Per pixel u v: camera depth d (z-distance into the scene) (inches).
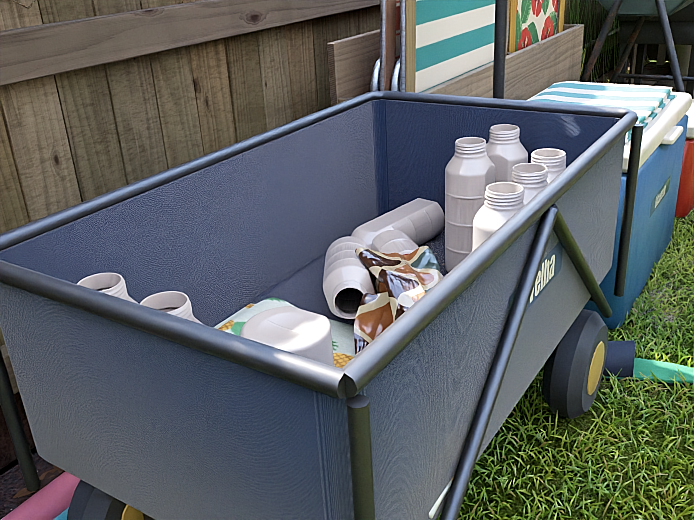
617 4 99.63
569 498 44.21
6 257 32.48
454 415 29.50
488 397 31.00
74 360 29.60
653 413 51.29
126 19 48.76
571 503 43.73
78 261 35.81
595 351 49.36
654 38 126.44
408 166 57.69
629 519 42.88
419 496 27.89
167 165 56.44
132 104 52.37
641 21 121.33
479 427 30.61
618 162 46.33
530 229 33.45
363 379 20.90
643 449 47.98
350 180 55.85
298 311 27.14
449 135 54.60
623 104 66.46
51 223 34.27
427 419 27.13
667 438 48.83
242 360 22.38
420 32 62.29
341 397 20.80
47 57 44.37
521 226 30.52
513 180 41.33
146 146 54.20
